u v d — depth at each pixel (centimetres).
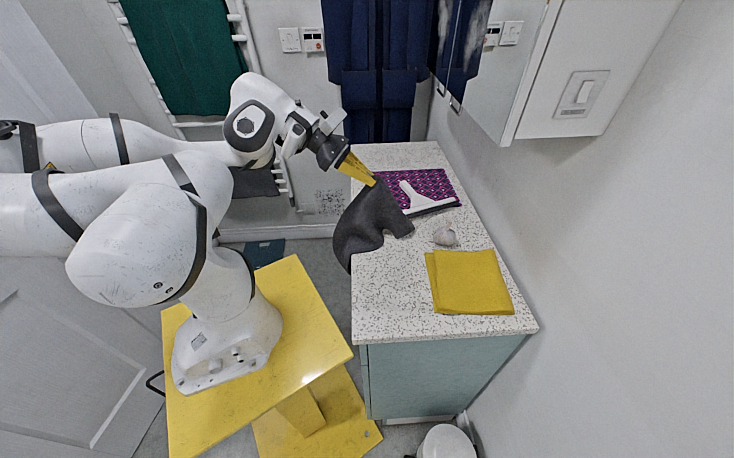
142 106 131.2
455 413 106.5
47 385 78.6
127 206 29.4
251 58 113.7
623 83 36.0
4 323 69.0
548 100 37.0
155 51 109.0
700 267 30.0
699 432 30.8
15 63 67.6
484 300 58.5
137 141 49.1
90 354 89.5
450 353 64.5
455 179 96.6
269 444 108.4
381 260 69.3
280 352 55.8
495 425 81.8
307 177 163.6
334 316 150.7
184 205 32.9
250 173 148.8
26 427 75.1
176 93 120.0
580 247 46.4
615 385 41.1
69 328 83.6
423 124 145.1
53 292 78.4
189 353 48.2
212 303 41.9
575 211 47.1
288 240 196.0
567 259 49.5
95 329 90.3
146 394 111.3
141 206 29.7
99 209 34.9
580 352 47.6
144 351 109.0
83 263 25.5
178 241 30.5
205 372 51.0
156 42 106.9
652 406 35.9
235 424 46.8
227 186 41.2
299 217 185.0
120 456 101.9
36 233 31.1
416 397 88.3
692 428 31.5
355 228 71.3
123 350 100.3
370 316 57.7
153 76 114.4
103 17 107.8
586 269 45.4
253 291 48.7
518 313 57.6
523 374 65.5
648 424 36.5
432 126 133.4
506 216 69.6
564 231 49.9
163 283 28.9
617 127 38.7
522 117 38.4
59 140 44.4
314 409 95.8
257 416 47.9
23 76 69.2
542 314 57.3
